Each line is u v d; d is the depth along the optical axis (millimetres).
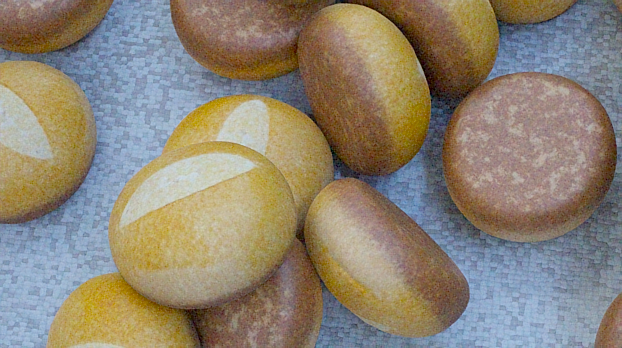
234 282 752
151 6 951
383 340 862
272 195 764
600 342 806
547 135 847
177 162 774
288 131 859
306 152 858
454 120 860
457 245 883
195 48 885
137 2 953
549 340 859
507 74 869
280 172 787
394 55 826
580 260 878
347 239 784
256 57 879
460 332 862
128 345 774
